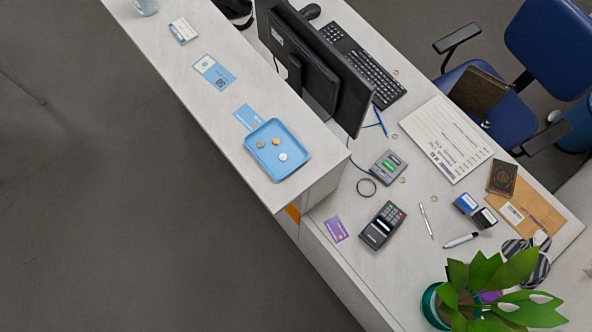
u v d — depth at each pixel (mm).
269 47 1366
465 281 1006
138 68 2414
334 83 1125
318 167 1083
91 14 2554
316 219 1346
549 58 1613
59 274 1974
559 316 906
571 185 1999
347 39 1599
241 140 1108
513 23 1685
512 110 1809
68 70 2400
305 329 1903
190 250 2027
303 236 1565
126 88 2362
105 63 2422
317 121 1134
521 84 1880
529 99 2384
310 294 1961
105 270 1984
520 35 1683
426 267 1295
